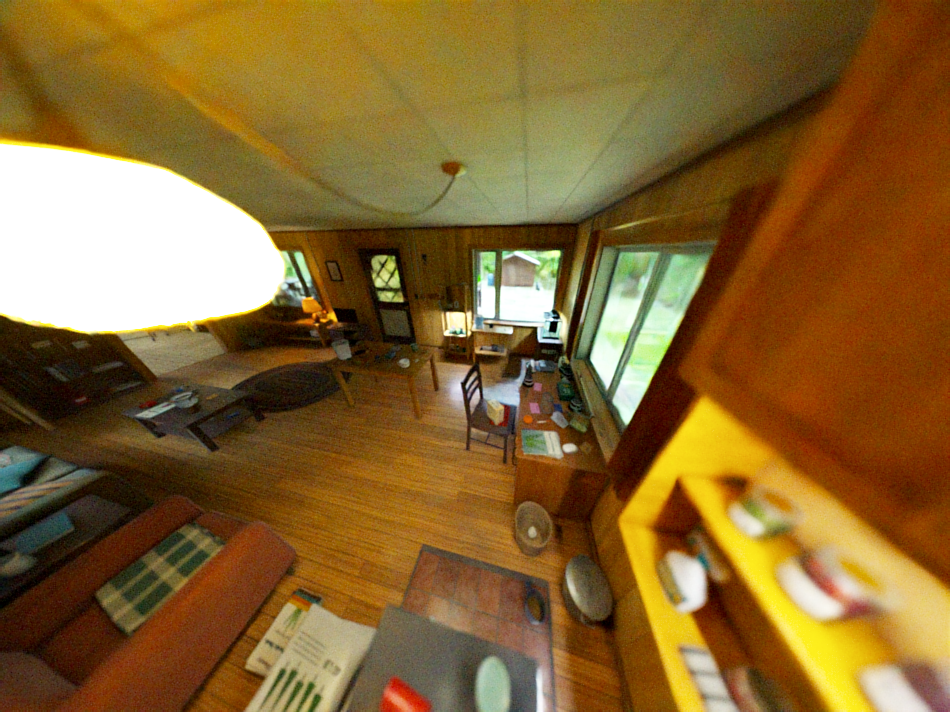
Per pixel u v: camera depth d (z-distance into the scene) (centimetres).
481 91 47.9
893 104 21.8
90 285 20.1
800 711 42.4
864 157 23.5
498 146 73.5
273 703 84.6
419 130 63.4
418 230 336.9
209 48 37.4
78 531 111.2
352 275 402.9
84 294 20.3
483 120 58.7
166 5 30.8
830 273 25.2
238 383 328.8
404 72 42.6
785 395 28.4
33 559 99.7
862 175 23.5
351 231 361.4
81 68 41.5
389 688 56.5
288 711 83.1
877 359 21.4
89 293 20.4
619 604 109.3
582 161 86.2
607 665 105.3
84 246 19.2
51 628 91.2
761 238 32.4
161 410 215.2
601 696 98.0
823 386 24.9
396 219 247.7
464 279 359.6
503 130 63.6
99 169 21.0
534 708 56.7
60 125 21.3
